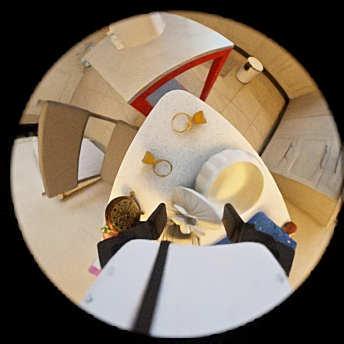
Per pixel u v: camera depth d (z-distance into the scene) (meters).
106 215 0.101
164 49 0.100
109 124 0.790
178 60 0.115
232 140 0.119
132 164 0.141
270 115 0.624
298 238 0.242
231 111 0.688
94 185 0.530
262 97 0.566
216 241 0.195
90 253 0.215
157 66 0.123
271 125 0.662
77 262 0.139
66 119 0.125
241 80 0.522
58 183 0.181
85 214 0.340
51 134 0.100
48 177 0.132
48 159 0.118
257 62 0.251
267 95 0.539
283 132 0.478
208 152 0.128
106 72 0.119
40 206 0.137
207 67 0.530
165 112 0.113
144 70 0.127
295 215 0.372
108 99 0.687
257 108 0.628
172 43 0.090
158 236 0.084
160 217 0.094
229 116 0.708
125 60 0.109
